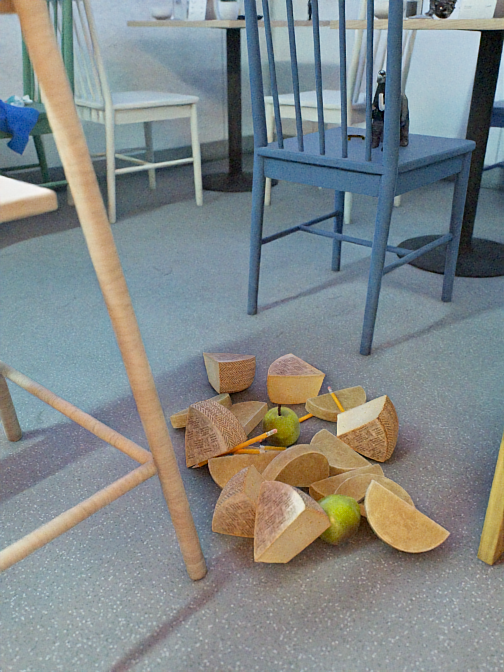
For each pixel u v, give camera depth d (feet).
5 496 3.573
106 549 3.211
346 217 8.333
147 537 3.285
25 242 7.689
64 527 2.422
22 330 5.495
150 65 10.565
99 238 2.241
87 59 9.756
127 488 2.627
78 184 2.153
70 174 2.141
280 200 9.467
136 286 6.402
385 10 5.930
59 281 6.531
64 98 2.036
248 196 9.690
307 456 3.415
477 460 3.853
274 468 3.354
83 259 7.135
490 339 5.315
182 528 2.875
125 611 2.874
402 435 4.086
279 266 6.915
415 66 10.333
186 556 2.958
